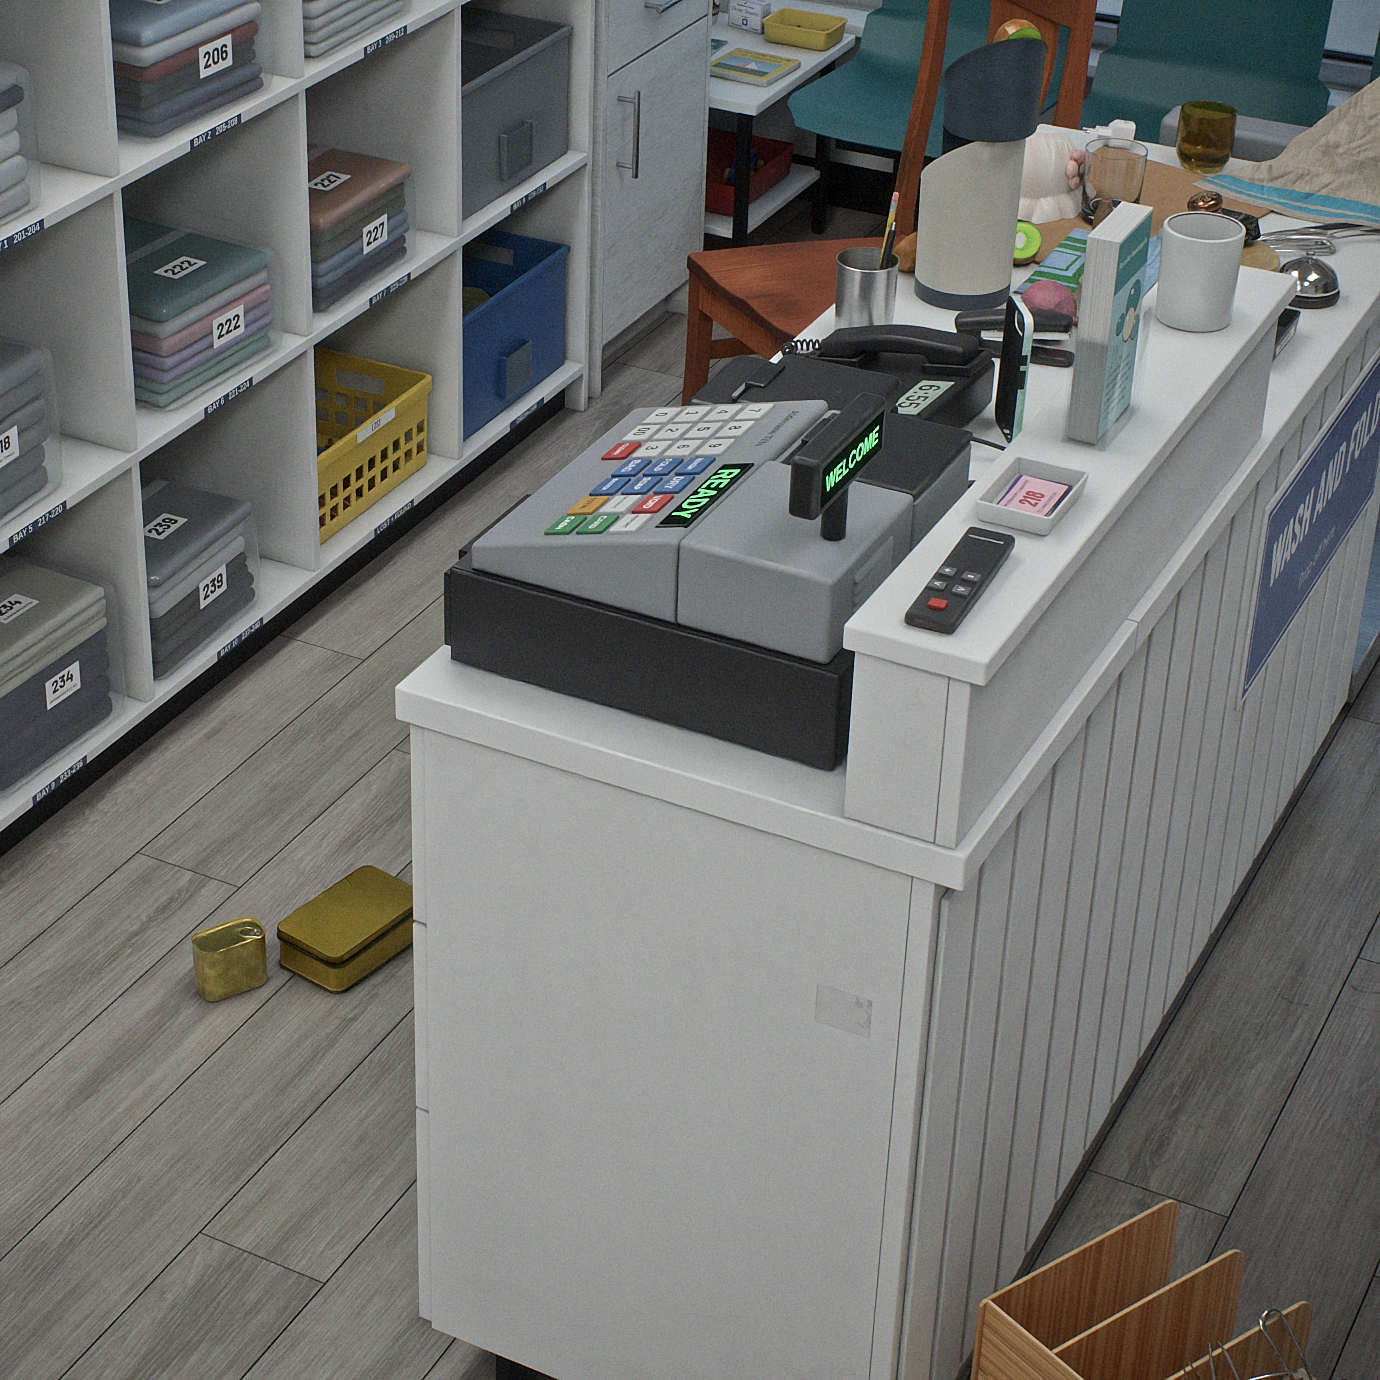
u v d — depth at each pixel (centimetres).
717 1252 288.2
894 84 580.4
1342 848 414.9
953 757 248.3
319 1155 355.5
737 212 580.3
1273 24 552.5
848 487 259.3
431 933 289.3
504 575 273.4
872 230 623.2
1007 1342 285.3
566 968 282.0
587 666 271.6
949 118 345.2
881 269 346.1
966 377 325.0
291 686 454.3
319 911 390.0
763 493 269.6
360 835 417.5
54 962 390.4
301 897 403.8
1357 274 366.8
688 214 565.5
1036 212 380.7
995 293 356.1
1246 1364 284.5
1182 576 300.8
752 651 261.5
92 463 407.8
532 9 511.0
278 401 454.9
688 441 285.1
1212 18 558.0
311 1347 326.4
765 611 259.8
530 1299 305.1
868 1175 273.7
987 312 343.4
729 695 264.6
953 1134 281.7
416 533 499.7
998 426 327.3
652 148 543.2
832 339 334.5
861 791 254.8
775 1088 274.9
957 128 344.2
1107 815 305.5
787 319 471.8
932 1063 266.4
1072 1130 328.0
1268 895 404.6
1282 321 350.6
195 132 406.4
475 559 274.2
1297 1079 368.9
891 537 266.1
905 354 335.2
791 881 263.1
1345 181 383.7
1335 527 382.4
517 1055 290.5
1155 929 344.1
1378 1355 325.5
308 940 384.5
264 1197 348.7
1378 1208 347.2
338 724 444.3
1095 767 295.4
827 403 300.4
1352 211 382.8
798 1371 289.6
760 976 269.9
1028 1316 292.2
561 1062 287.8
